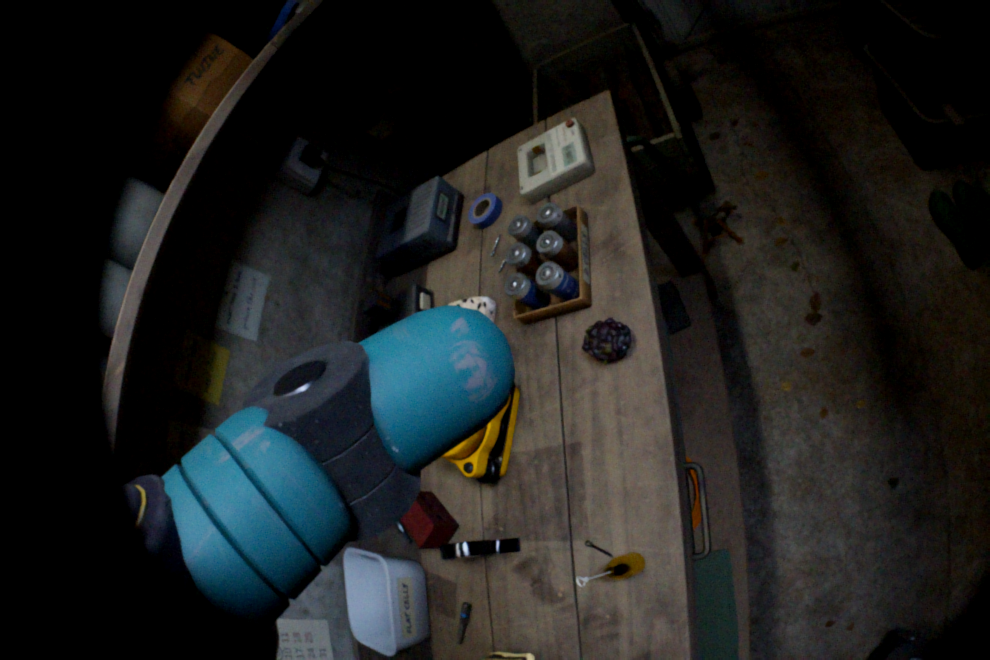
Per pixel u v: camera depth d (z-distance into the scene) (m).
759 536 1.039
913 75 0.749
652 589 0.412
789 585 0.941
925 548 0.761
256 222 0.588
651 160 1.218
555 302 0.596
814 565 0.927
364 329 0.757
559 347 0.573
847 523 0.921
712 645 0.820
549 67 1.635
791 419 1.103
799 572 0.941
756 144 1.415
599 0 1.470
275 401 0.066
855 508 0.923
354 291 0.778
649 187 0.858
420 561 0.583
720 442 1.007
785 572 0.962
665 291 1.145
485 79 1.467
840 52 1.317
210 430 0.445
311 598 0.497
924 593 0.706
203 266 0.482
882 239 1.086
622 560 0.399
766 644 0.900
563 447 0.527
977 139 0.804
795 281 1.211
